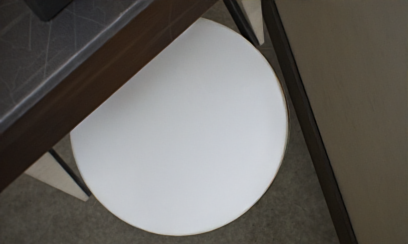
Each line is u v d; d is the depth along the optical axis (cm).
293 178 155.2
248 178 41.5
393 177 109.7
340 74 120.9
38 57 24.7
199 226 41.6
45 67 24.6
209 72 41.5
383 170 113.4
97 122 41.7
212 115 41.5
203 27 41.4
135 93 41.6
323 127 142.6
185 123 41.6
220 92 41.5
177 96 41.5
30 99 24.5
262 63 41.4
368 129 114.8
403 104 96.8
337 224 149.6
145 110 41.6
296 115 157.7
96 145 41.7
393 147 105.7
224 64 41.4
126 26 25.0
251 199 41.5
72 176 41.3
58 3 24.6
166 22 26.2
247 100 41.4
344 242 148.1
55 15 25.0
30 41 24.9
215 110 41.5
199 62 41.5
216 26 41.4
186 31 41.5
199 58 41.5
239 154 41.5
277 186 154.9
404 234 112.5
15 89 24.6
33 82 24.6
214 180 41.5
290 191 154.7
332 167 144.9
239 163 41.5
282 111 41.4
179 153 41.6
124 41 25.4
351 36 109.6
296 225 153.4
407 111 96.1
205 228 41.6
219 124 41.5
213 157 41.5
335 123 133.0
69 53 24.7
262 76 41.4
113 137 41.7
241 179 41.5
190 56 41.5
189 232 41.6
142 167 41.6
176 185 41.6
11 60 24.8
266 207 154.1
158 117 41.6
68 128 26.6
